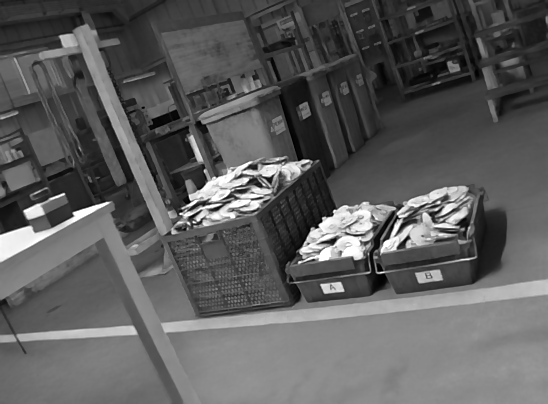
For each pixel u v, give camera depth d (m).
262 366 1.919
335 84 4.981
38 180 7.312
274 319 2.266
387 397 1.480
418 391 1.452
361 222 2.282
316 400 1.597
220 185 2.537
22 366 2.827
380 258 2.011
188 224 2.426
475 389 1.363
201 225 2.445
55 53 3.246
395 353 1.679
